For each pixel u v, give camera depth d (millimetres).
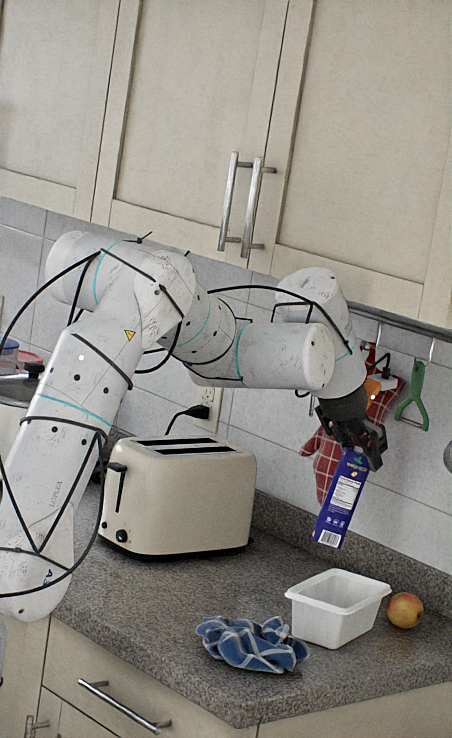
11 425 3122
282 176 2645
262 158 2628
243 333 2389
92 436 1988
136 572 2794
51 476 1961
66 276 2078
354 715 2498
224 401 3249
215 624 2464
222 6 2757
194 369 2369
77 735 2661
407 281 2447
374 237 2507
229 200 2682
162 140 2884
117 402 2015
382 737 2558
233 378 2399
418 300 2432
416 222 2442
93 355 1990
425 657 2594
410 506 2884
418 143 2435
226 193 2682
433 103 2412
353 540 2962
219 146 2771
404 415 2890
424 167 2427
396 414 2820
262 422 3167
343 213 2555
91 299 2070
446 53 2391
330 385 2474
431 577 2824
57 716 2702
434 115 2411
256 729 2360
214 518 2910
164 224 2873
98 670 2614
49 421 1974
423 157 2429
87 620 2566
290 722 2403
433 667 2574
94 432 1989
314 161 2601
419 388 2775
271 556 2994
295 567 2951
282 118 2642
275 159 2656
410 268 2453
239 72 2729
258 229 2691
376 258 2504
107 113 2988
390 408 2884
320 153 2590
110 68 2980
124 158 2966
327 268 2573
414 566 2853
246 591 2781
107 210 2994
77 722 2660
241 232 2722
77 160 3073
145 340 2030
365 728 2524
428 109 2419
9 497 1963
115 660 2580
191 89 2822
